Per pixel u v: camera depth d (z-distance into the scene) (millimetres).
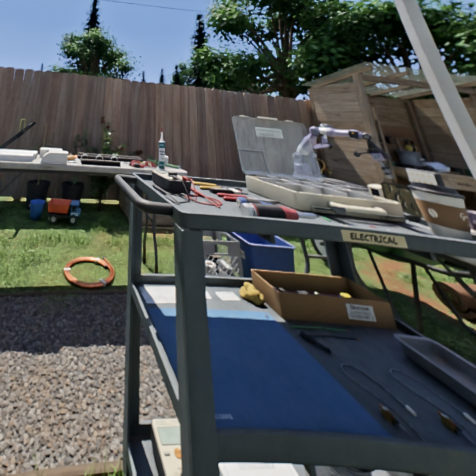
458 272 1669
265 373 667
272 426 563
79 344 1380
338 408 622
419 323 1818
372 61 10118
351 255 1866
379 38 8924
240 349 720
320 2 11779
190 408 516
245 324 809
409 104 4776
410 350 794
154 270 2050
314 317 876
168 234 2780
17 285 1776
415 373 759
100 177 3299
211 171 3988
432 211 793
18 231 2558
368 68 3865
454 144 4315
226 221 616
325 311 886
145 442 833
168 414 1126
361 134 1677
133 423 849
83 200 3671
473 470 574
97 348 1367
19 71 3940
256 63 10790
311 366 709
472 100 4162
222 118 4265
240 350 717
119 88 4122
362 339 838
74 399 1141
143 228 2863
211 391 528
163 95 4212
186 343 540
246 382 638
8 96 3810
